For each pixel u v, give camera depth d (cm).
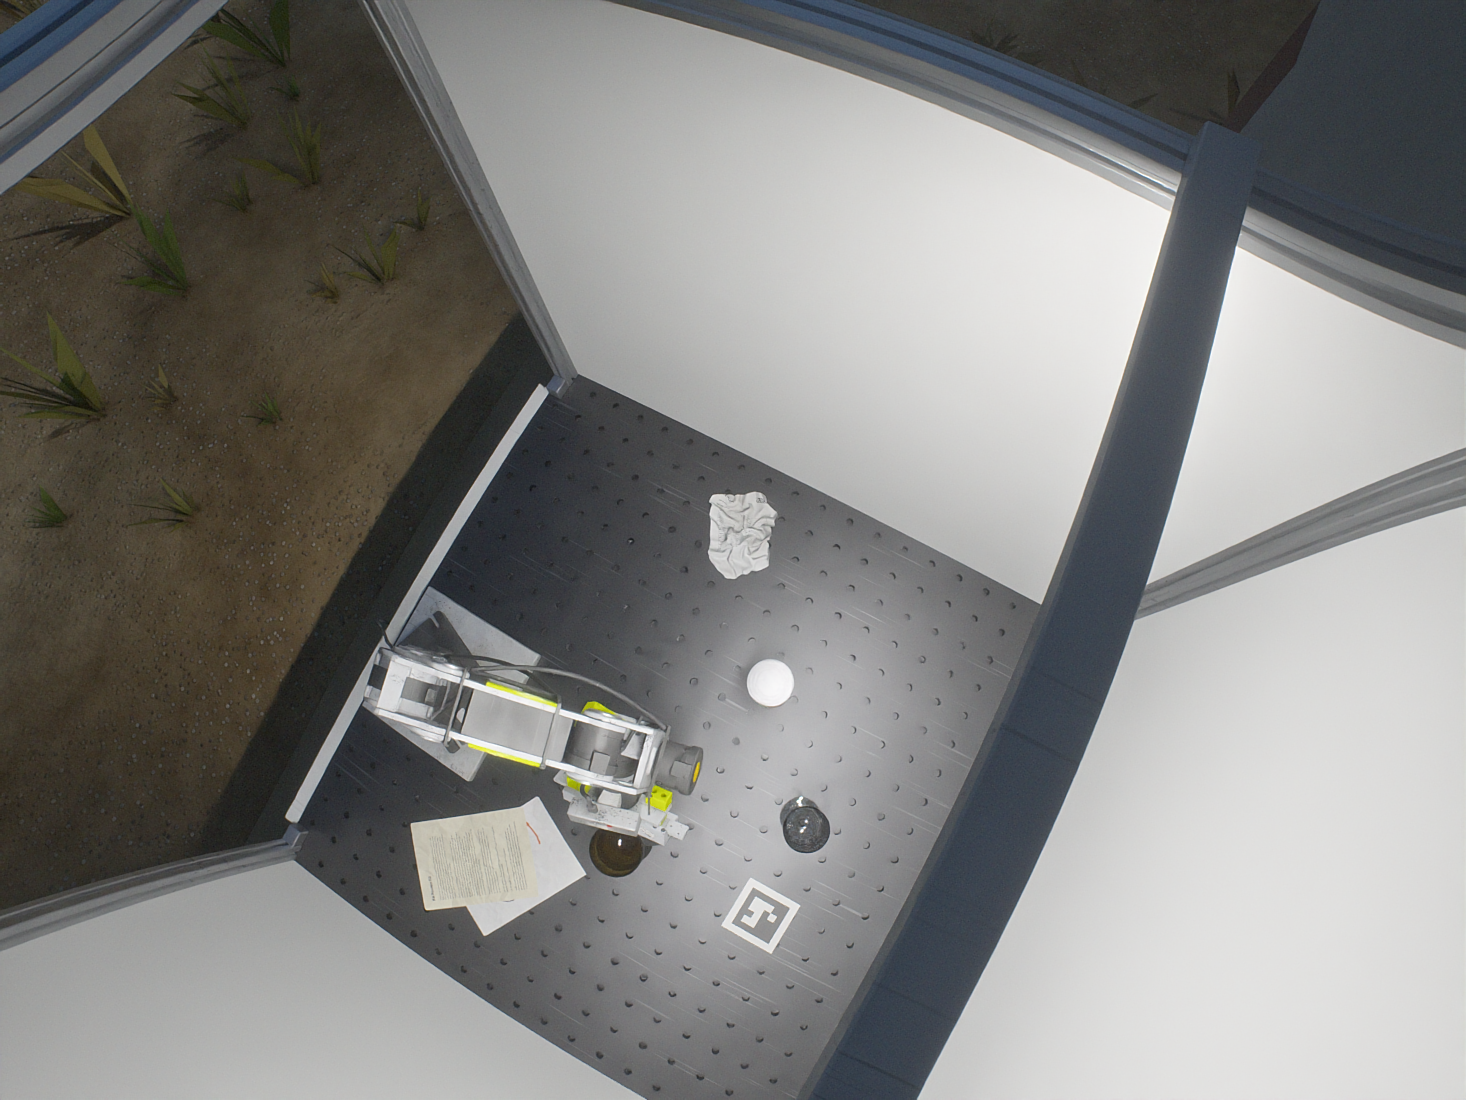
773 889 101.2
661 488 119.8
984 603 113.0
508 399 215.5
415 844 103.0
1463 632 38.6
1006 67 35.9
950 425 78.6
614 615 113.4
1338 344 40.2
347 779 105.9
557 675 111.9
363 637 194.8
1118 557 25.9
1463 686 37.1
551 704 72.8
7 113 37.2
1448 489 42.0
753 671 100.9
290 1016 70.1
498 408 214.7
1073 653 24.9
